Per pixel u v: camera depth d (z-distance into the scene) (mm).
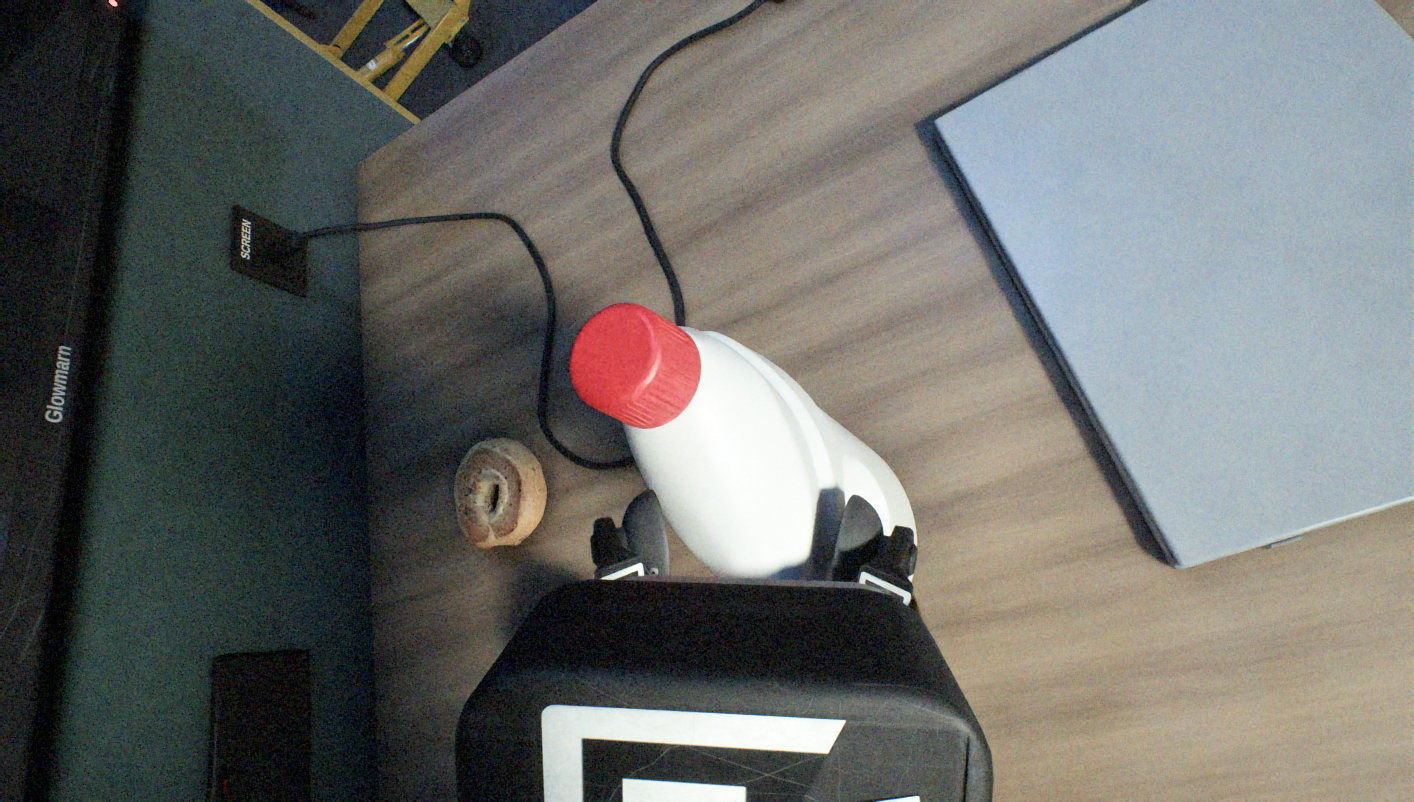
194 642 508
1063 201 427
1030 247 429
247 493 581
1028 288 424
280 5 2662
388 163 802
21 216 446
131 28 638
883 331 479
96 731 441
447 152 755
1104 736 369
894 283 484
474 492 579
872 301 488
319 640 591
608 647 72
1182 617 366
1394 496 326
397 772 581
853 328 490
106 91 526
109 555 481
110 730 448
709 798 68
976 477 429
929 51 515
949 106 497
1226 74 402
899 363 469
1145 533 382
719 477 247
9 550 384
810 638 74
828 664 69
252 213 676
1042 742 381
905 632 77
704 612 80
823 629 76
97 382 512
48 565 397
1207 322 377
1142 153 412
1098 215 415
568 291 624
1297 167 375
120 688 460
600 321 230
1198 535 356
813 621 78
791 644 73
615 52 671
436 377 677
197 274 610
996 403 434
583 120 669
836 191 523
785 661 69
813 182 534
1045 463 413
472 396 648
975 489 428
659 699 67
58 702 430
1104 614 382
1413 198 349
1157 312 389
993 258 456
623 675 68
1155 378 382
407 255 744
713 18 623
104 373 518
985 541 418
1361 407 339
